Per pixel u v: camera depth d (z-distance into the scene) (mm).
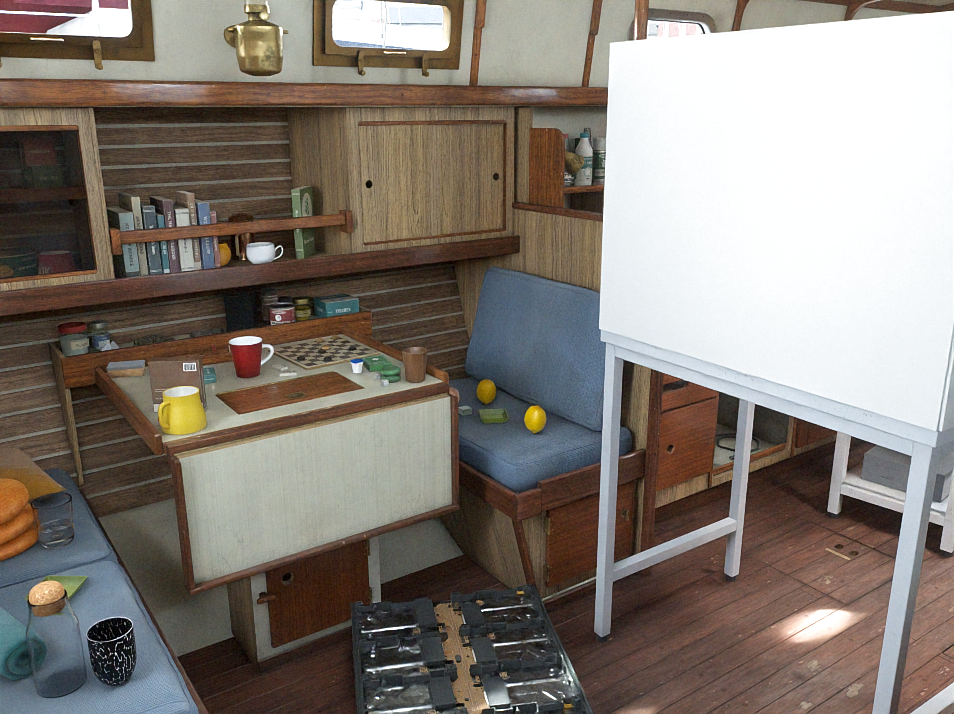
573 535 2477
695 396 2858
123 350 2379
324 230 2719
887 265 1453
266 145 2794
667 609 2491
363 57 2342
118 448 2486
